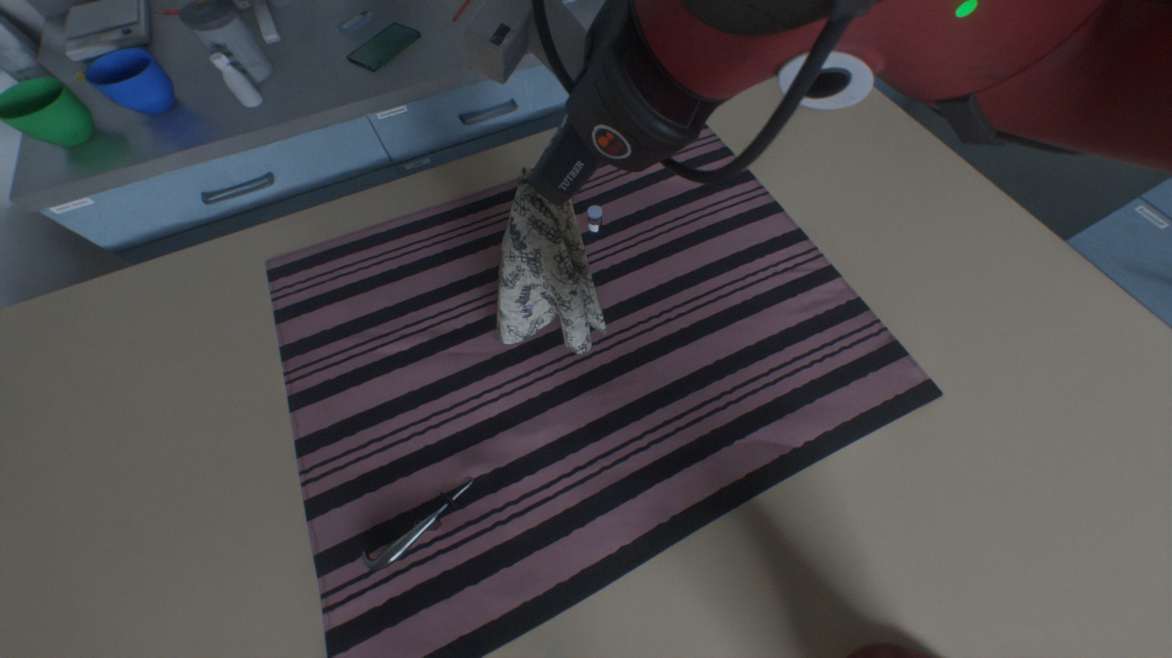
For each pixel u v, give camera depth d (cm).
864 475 62.8
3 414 67.4
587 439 65.3
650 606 55.5
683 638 53.9
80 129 74.8
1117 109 15.8
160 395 68.7
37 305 76.4
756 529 59.6
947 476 62.7
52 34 93.0
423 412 67.2
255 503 61.3
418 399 68.2
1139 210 91.3
